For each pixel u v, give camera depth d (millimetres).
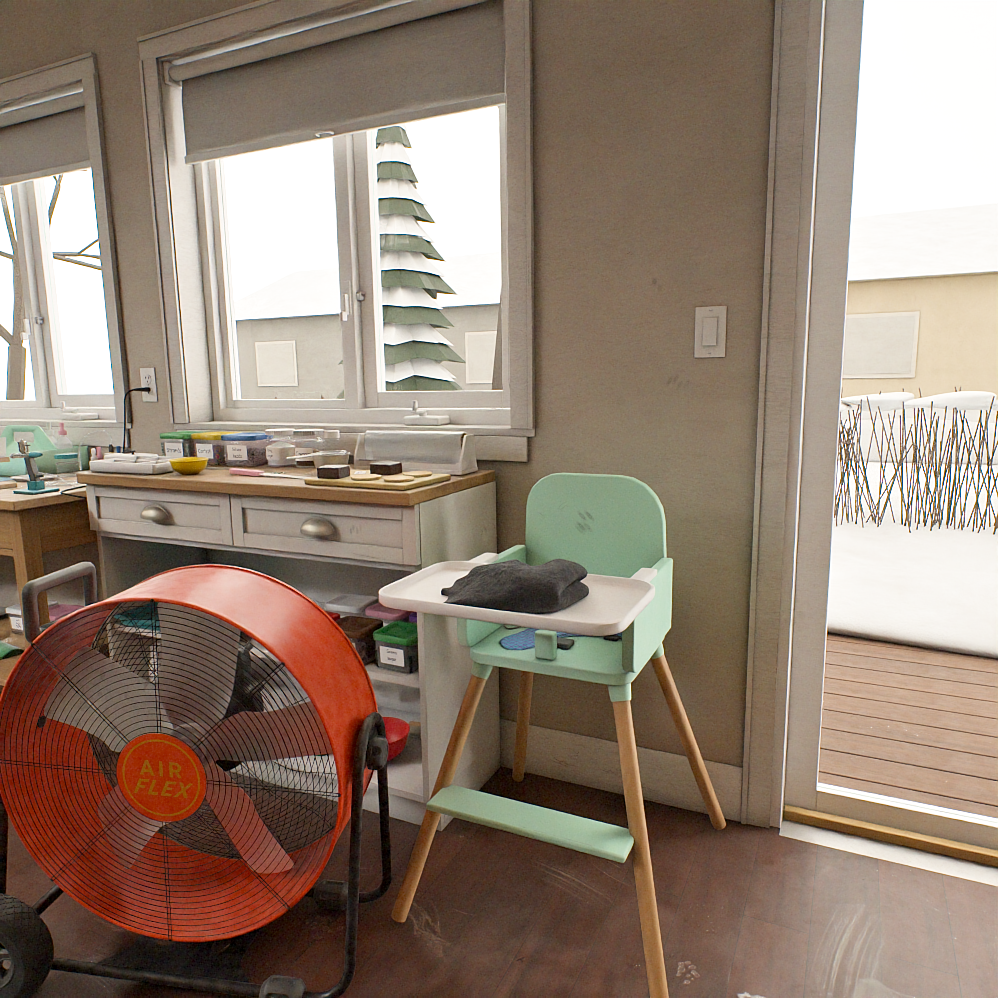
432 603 1222
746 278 1674
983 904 1563
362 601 2094
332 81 2111
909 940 1467
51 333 2932
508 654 1472
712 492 1780
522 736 1944
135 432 2613
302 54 2146
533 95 1818
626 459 1859
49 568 2948
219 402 2561
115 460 2175
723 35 1617
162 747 1287
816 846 1763
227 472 2046
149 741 1288
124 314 2546
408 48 1995
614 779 1999
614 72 1727
